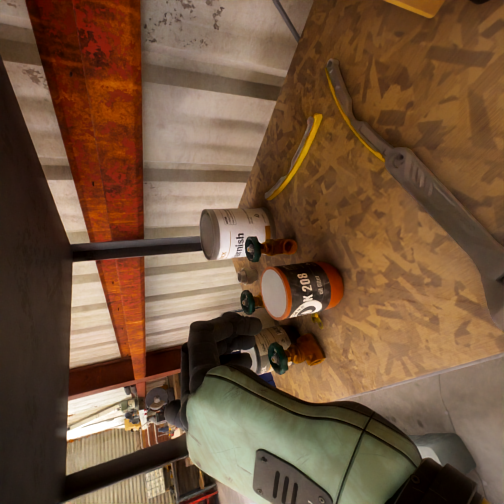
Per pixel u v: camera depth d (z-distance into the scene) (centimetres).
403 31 28.1
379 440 12.9
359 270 36.4
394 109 29.8
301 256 48.3
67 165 76.6
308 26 41.2
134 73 43.3
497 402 103.4
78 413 361.0
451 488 11.5
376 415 14.1
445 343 27.1
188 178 90.2
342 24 35.3
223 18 57.2
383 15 30.0
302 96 44.0
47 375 40.6
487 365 105.3
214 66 66.7
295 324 52.1
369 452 12.5
